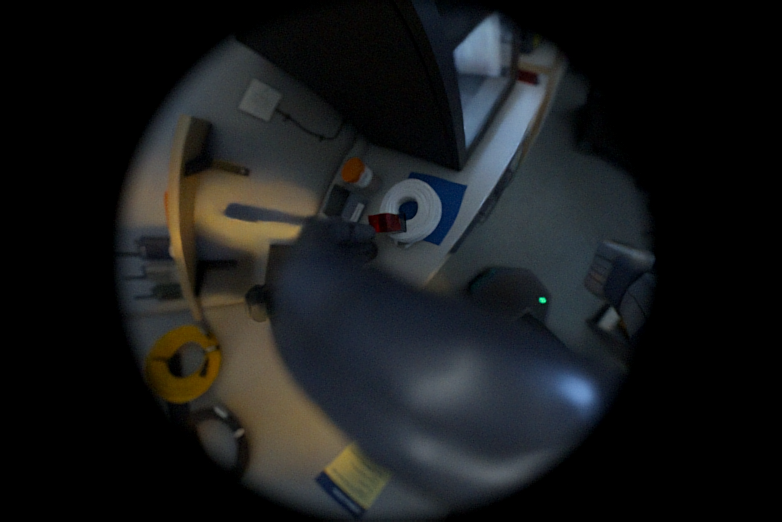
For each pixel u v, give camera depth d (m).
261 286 0.174
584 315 0.481
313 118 0.304
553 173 0.601
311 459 0.181
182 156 0.086
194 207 0.202
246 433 0.152
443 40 0.055
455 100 0.129
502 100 0.195
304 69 0.135
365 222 0.475
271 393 0.300
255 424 0.189
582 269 0.518
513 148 0.230
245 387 0.261
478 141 0.256
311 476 0.133
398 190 0.342
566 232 0.589
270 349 0.425
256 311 0.142
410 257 0.386
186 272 0.173
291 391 0.345
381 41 0.067
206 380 0.174
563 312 0.583
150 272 0.112
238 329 0.394
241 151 0.233
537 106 0.167
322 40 0.070
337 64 0.117
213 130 0.149
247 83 0.130
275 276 0.387
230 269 0.387
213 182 0.220
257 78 0.136
